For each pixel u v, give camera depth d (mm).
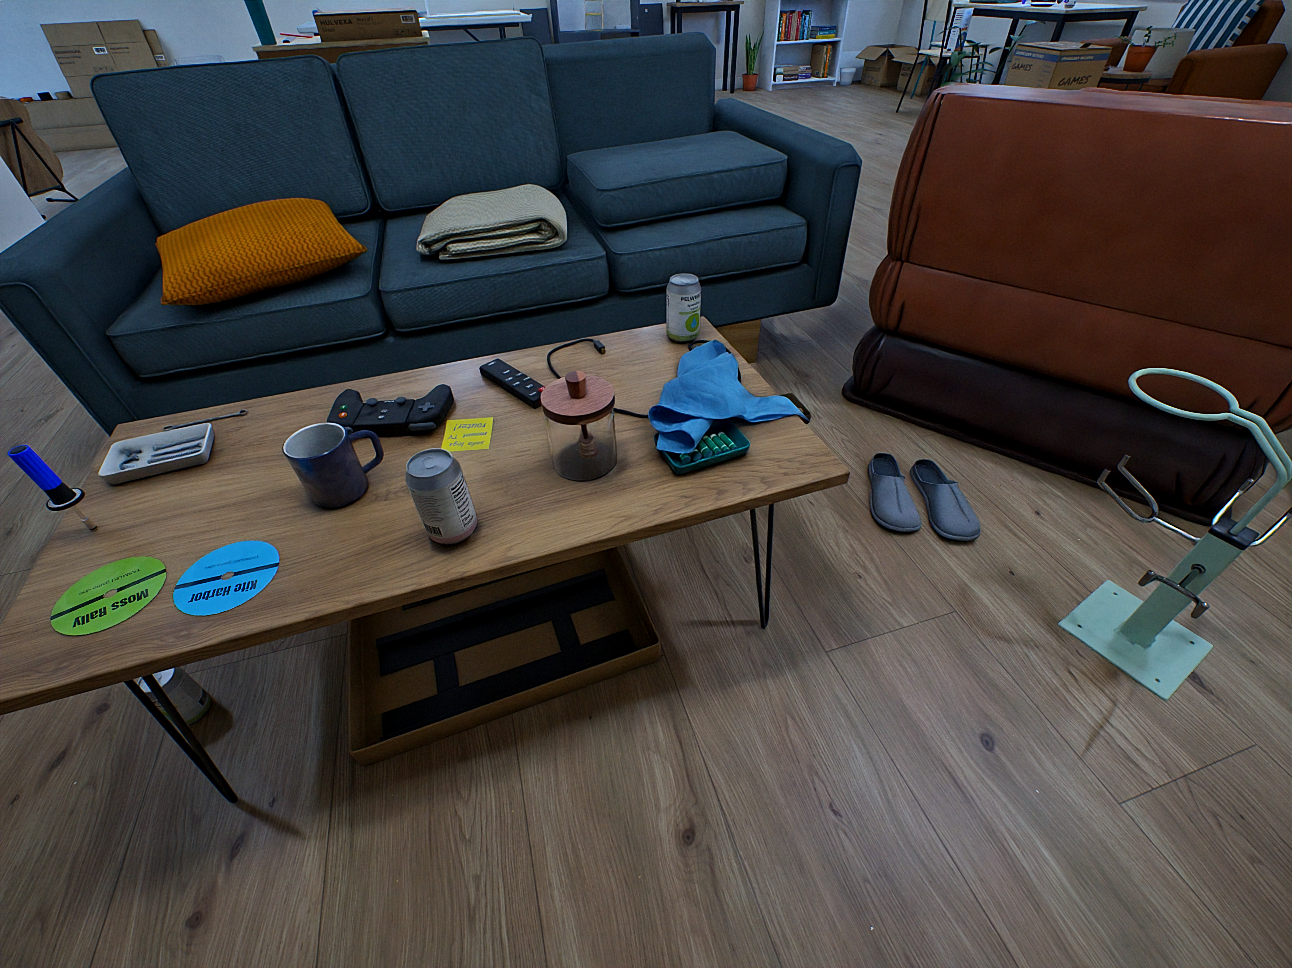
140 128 1469
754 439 910
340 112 1583
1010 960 774
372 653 1142
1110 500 1425
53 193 3743
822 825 901
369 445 919
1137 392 925
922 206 1366
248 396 1435
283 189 1612
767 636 1157
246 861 880
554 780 960
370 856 882
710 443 883
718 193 1588
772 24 5840
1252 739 984
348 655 1078
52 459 1636
